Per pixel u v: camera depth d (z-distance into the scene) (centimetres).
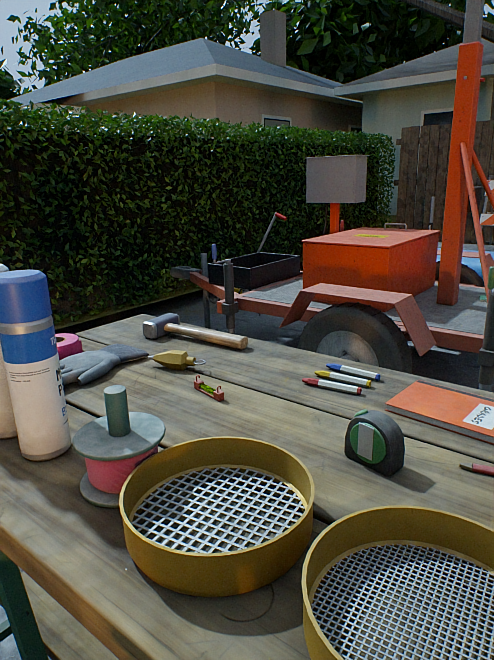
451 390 81.0
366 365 96.0
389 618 41.6
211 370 96.0
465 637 38.5
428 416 72.8
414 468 62.4
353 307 231.0
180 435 72.2
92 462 56.9
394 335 222.3
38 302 61.3
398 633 39.1
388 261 253.6
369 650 37.7
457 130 246.3
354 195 328.0
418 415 74.1
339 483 59.9
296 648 39.3
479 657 36.9
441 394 79.8
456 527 46.4
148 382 91.3
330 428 72.8
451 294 268.3
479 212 707.7
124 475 56.8
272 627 41.1
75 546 51.0
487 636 39.8
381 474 61.4
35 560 50.2
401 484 59.3
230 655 38.9
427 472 61.5
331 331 239.6
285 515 54.6
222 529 51.1
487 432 67.9
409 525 48.0
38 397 63.7
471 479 59.8
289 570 47.0
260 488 59.8
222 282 338.8
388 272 256.1
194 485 58.5
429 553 47.9
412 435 70.4
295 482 57.0
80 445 57.0
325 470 62.6
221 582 43.3
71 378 89.7
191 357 95.7
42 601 107.2
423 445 67.5
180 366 95.4
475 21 231.1
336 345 243.8
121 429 58.4
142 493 56.6
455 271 264.0
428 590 42.9
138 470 55.4
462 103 241.9
